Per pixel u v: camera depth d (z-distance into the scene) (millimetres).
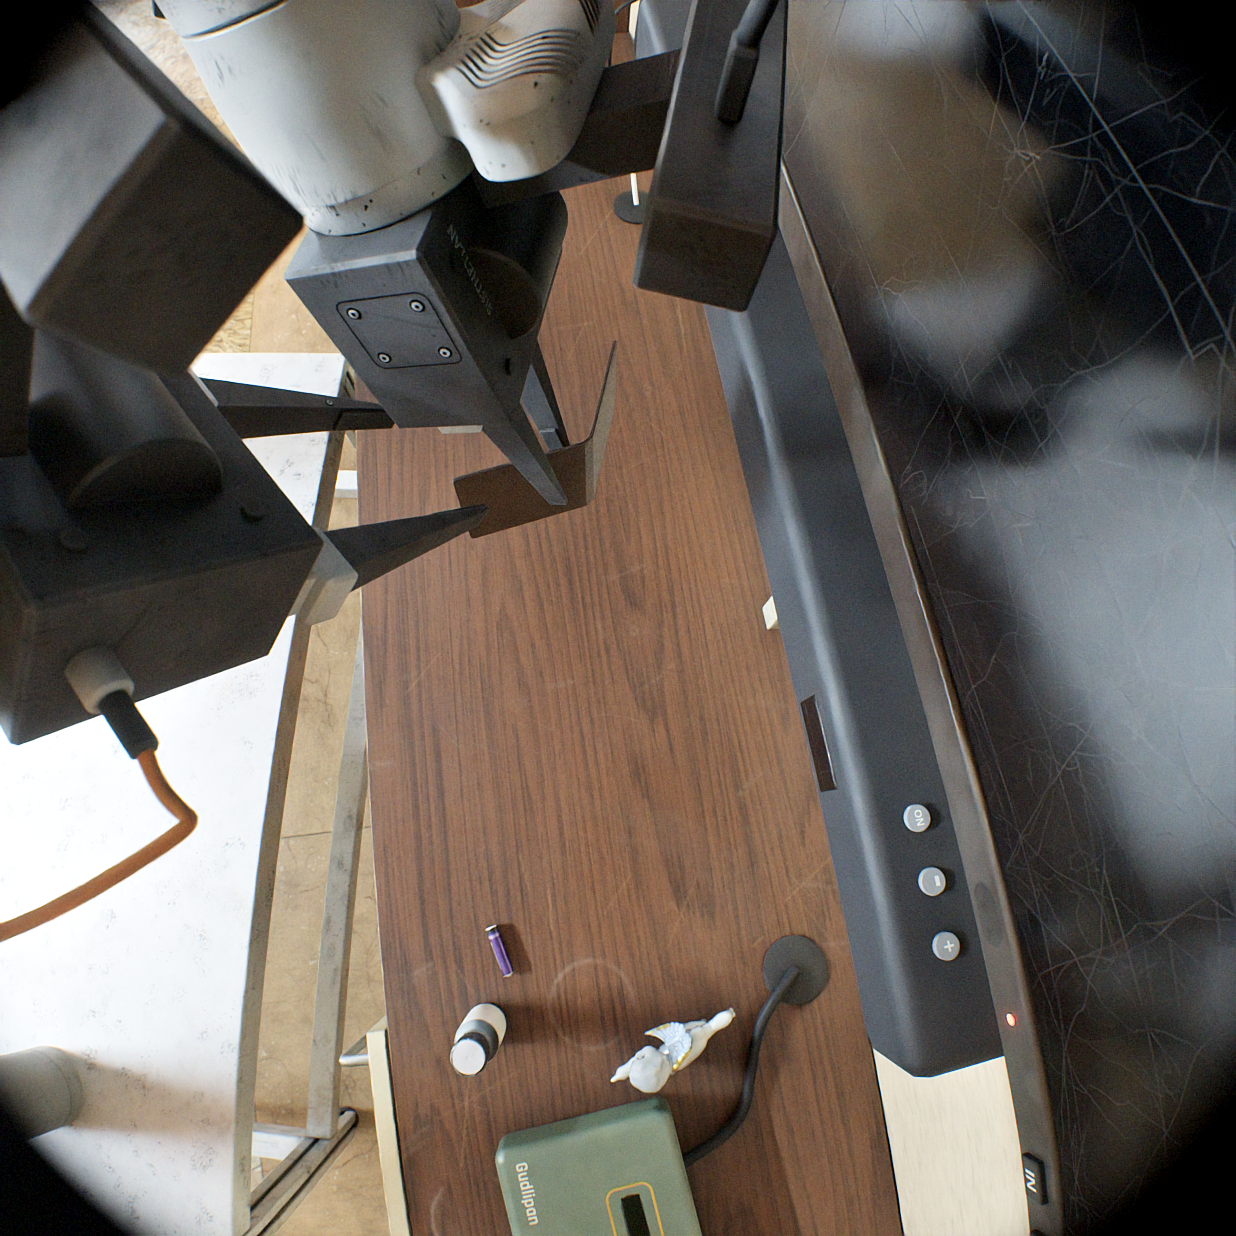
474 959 601
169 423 151
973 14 164
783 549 386
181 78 1755
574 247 861
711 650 701
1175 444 132
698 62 173
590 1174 510
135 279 76
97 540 139
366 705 669
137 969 663
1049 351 165
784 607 397
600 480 757
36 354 145
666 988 600
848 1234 536
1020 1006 206
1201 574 130
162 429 148
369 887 1127
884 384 253
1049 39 140
